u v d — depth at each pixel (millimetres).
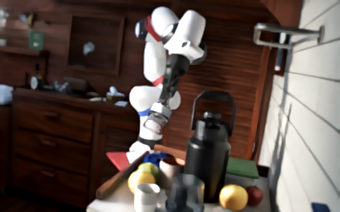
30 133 2344
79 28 2660
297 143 747
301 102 818
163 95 1031
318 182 498
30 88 2542
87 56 2675
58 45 2740
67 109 2263
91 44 2652
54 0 2522
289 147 854
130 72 2613
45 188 2377
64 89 2463
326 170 467
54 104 2284
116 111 2150
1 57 2880
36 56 2784
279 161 1012
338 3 540
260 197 925
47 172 2323
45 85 2672
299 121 773
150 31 1505
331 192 421
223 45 1793
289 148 851
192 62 1226
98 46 2640
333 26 559
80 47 2680
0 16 2854
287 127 956
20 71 2845
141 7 2390
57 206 2458
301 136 715
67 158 2292
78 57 2696
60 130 2276
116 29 2584
